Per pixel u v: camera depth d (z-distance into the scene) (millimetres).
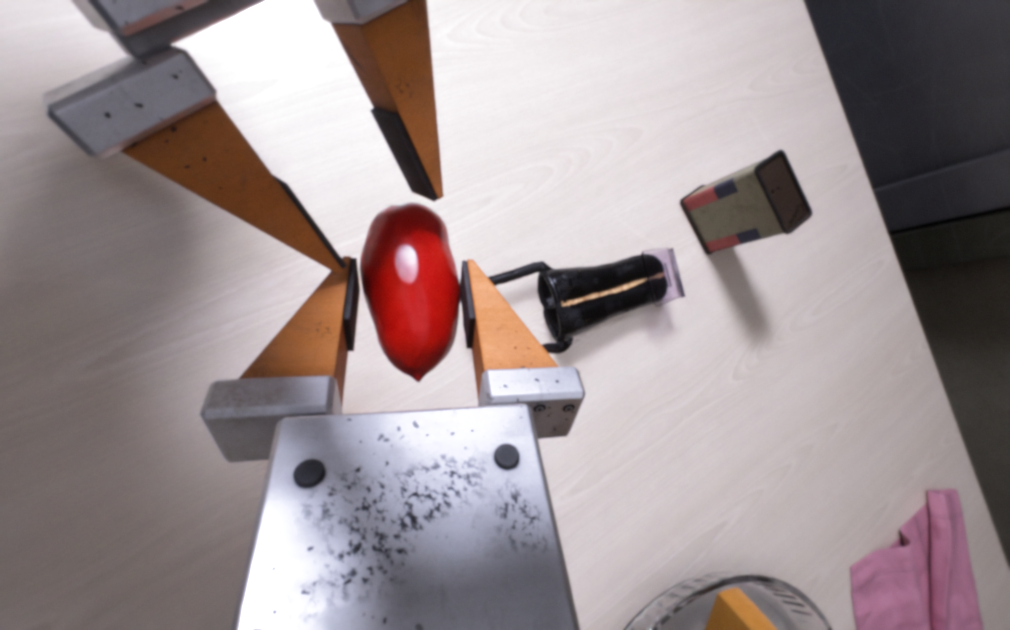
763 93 455
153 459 259
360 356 302
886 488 497
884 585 481
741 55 446
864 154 604
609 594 364
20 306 241
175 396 264
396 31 132
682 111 415
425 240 170
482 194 340
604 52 386
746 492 422
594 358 369
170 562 259
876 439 495
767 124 455
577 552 355
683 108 416
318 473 97
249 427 116
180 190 269
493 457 108
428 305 163
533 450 112
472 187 337
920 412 526
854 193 500
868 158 602
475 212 337
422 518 96
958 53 487
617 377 376
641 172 395
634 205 390
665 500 388
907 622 478
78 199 252
